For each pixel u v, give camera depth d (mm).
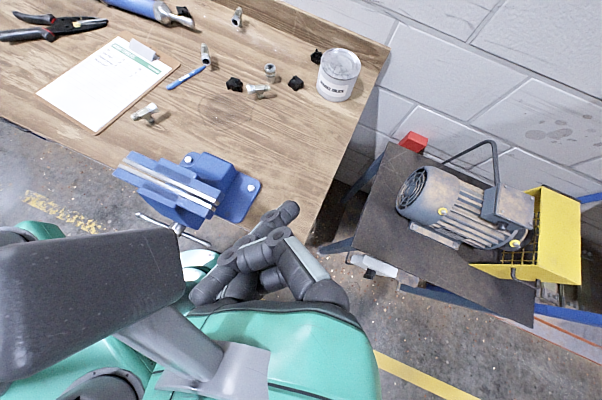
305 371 54
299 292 81
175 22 659
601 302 914
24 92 535
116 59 590
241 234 1364
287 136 583
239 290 110
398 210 664
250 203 501
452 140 827
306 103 623
